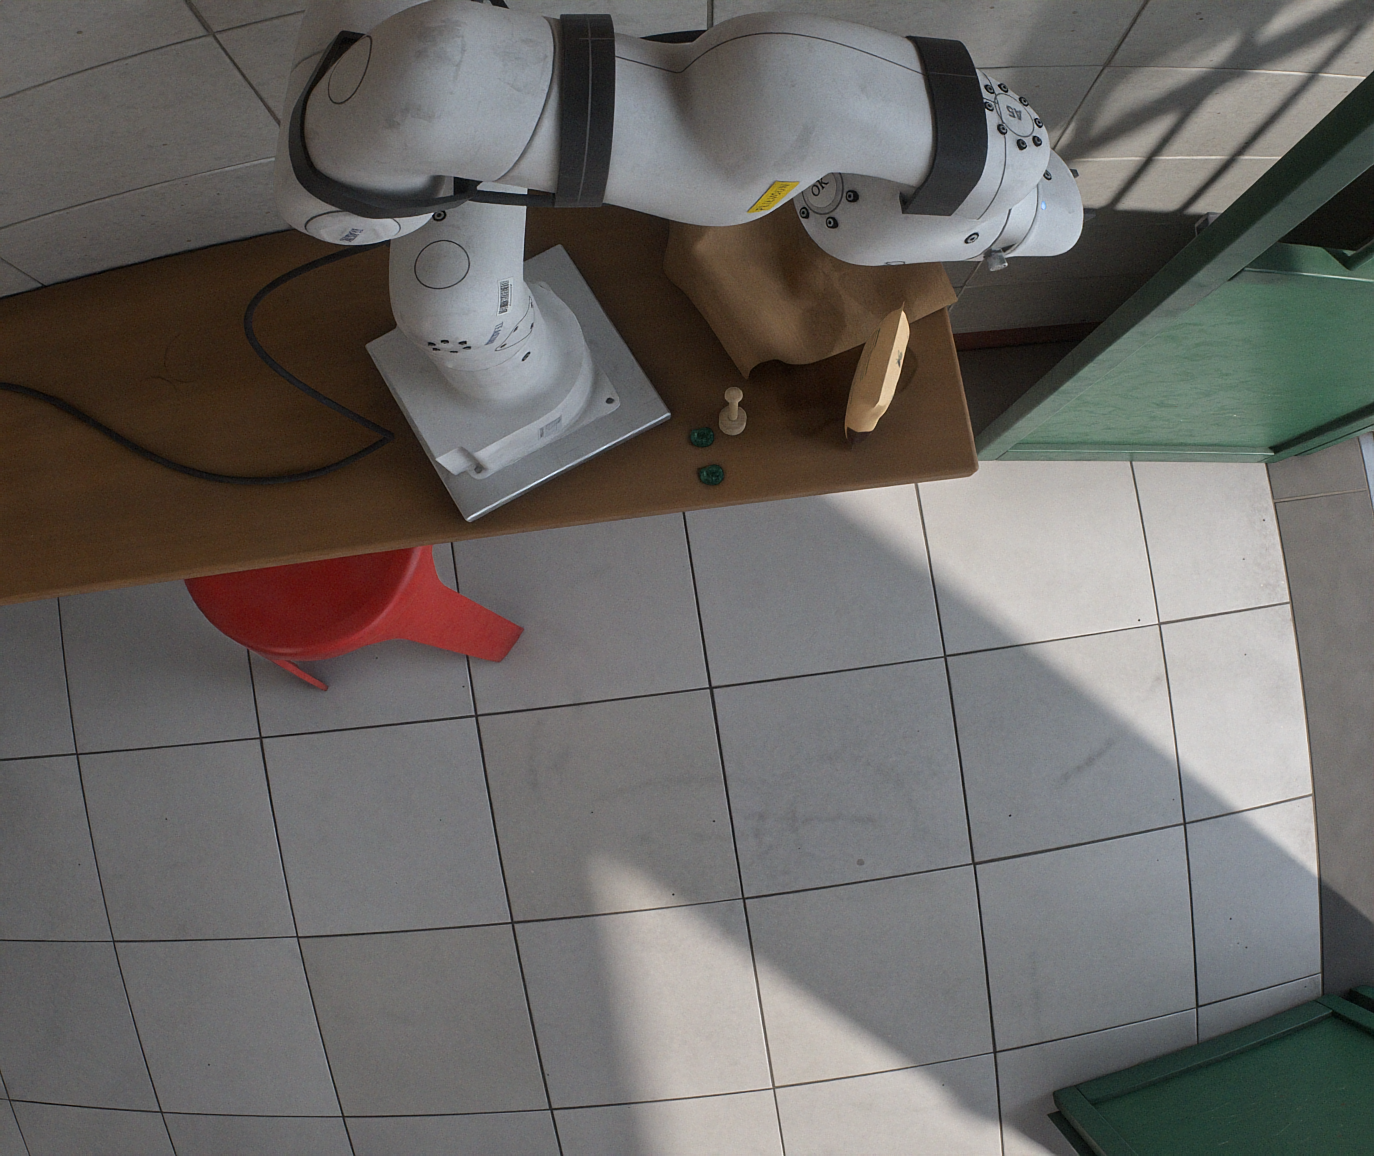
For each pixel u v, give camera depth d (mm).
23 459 977
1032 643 1767
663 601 1768
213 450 978
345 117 436
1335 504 1788
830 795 1742
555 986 1712
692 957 1718
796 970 1716
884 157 474
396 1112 1688
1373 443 1799
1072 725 1753
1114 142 1030
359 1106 1688
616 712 1753
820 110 452
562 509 974
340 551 972
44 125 707
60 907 1714
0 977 1698
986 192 508
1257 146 1044
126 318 990
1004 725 1753
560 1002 1710
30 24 575
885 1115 1693
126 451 978
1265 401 1393
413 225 529
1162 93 920
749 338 934
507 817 1737
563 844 1734
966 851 1735
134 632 1759
